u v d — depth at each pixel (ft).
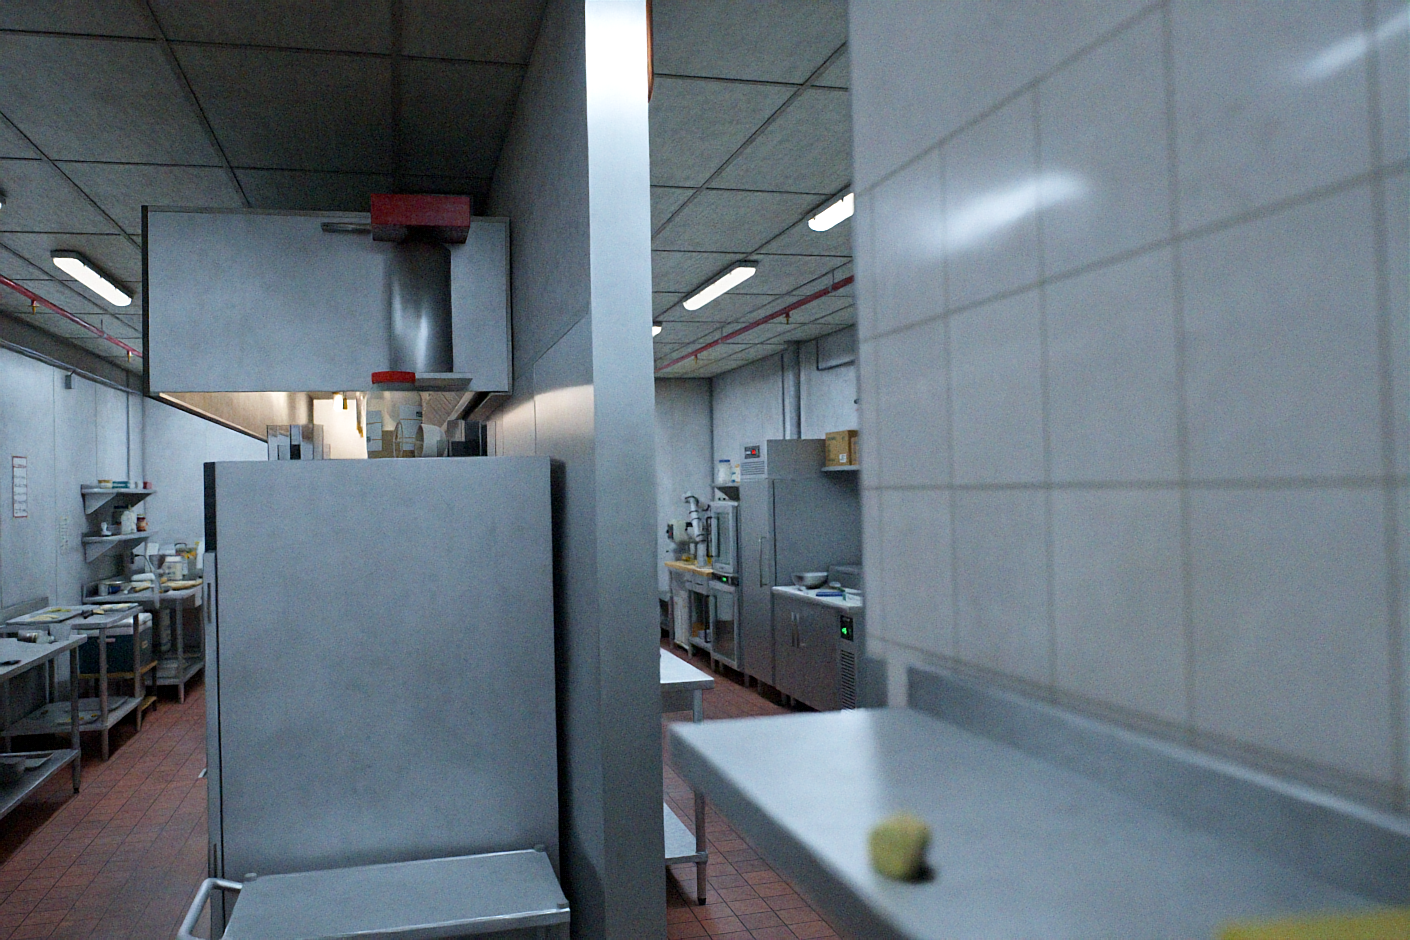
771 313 24.744
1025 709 2.772
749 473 29.433
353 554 8.457
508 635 8.747
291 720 8.311
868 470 3.810
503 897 7.603
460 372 11.504
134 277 20.297
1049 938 1.661
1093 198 2.556
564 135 8.533
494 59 10.494
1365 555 1.847
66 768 22.973
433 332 11.555
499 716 8.714
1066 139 2.654
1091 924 1.708
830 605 24.047
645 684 7.482
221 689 8.188
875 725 3.165
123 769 22.820
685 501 36.398
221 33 9.706
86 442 30.122
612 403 7.470
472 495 8.701
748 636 29.772
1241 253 2.109
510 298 12.471
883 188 3.651
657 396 41.584
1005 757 2.760
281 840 8.270
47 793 21.016
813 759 2.792
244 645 8.238
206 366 11.619
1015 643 2.919
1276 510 2.037
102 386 31.895
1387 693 1.808
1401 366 1.773
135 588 30.666
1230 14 2.120
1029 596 2.850
